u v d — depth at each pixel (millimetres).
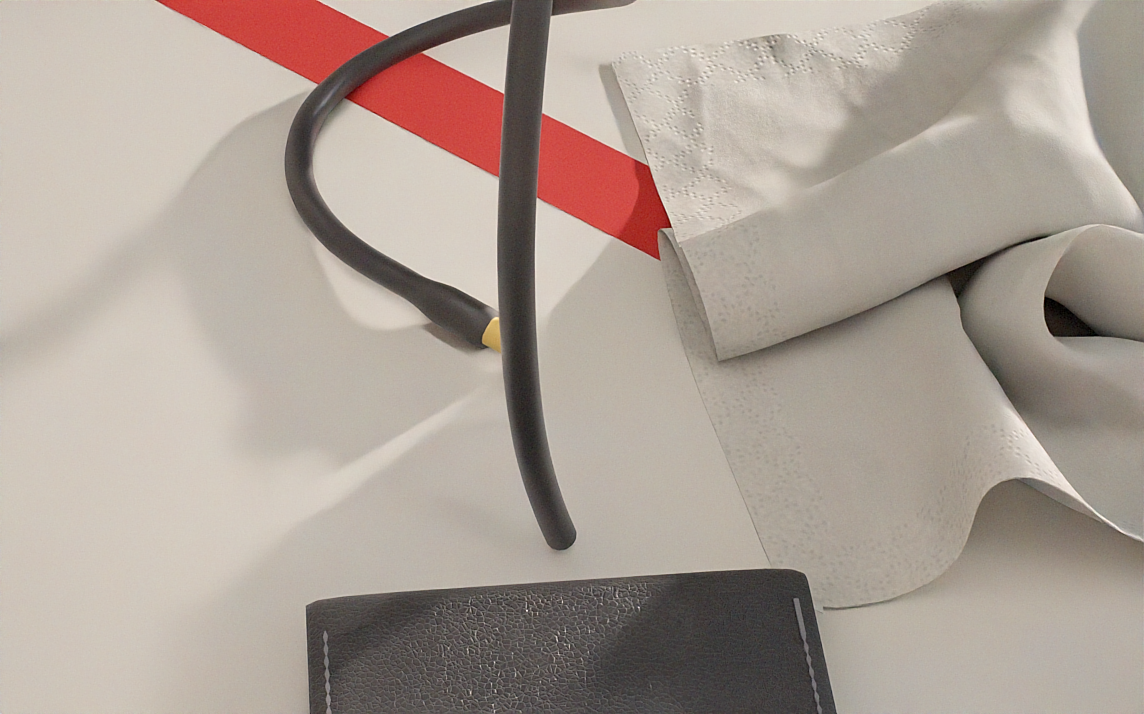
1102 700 534
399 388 590
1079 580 557
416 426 581
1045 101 599
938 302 581
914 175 586
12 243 619
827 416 583
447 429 581
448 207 634
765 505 567
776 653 518
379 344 599
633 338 604
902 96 663
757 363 597
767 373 594
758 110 663
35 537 554
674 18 690
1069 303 583
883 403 577
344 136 651
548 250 624
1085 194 583
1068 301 583
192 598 544
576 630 520
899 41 683
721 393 591
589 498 568
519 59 447
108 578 547
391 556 554
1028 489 575
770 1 697
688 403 590
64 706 523
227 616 541
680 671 513
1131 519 562
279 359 595
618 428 583
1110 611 551
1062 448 581
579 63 675
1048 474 530
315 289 612
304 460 573
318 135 651
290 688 528
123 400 584
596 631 520
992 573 557
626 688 510
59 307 604
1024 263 572
